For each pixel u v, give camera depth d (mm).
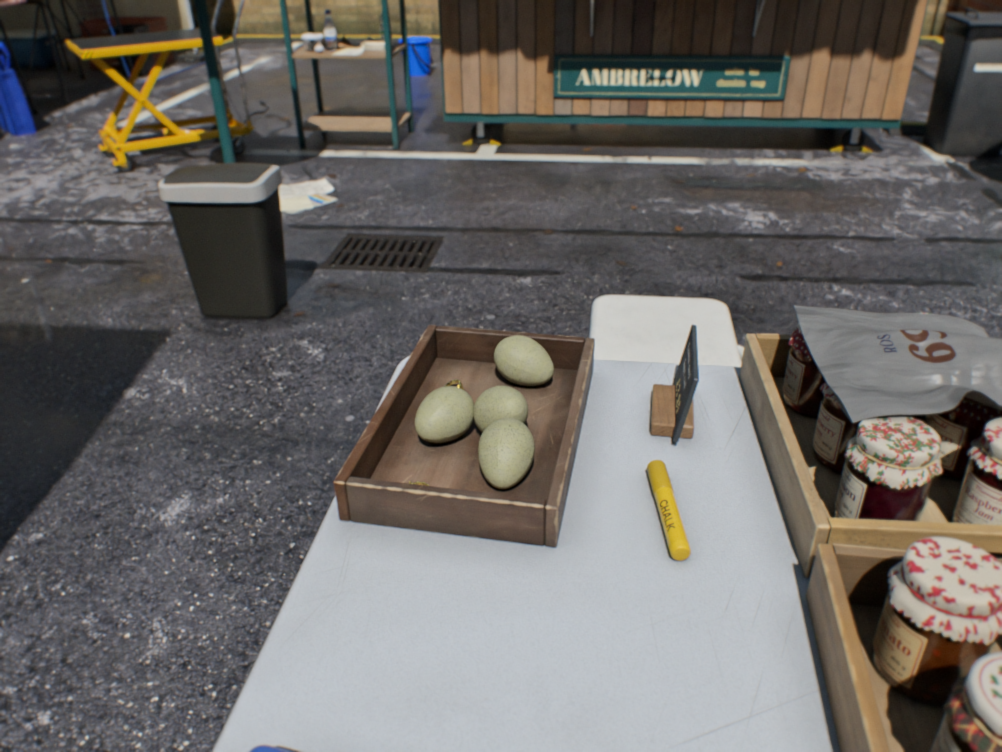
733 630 688
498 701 632
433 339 1064
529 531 773
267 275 2790
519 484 852
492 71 4522
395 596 728
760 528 798
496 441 830
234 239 2710
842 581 652
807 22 4196
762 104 4425
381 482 789
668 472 877
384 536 796
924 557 598
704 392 1015
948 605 568
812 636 681
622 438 933
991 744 487
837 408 830
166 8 7417
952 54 4338
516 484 852
